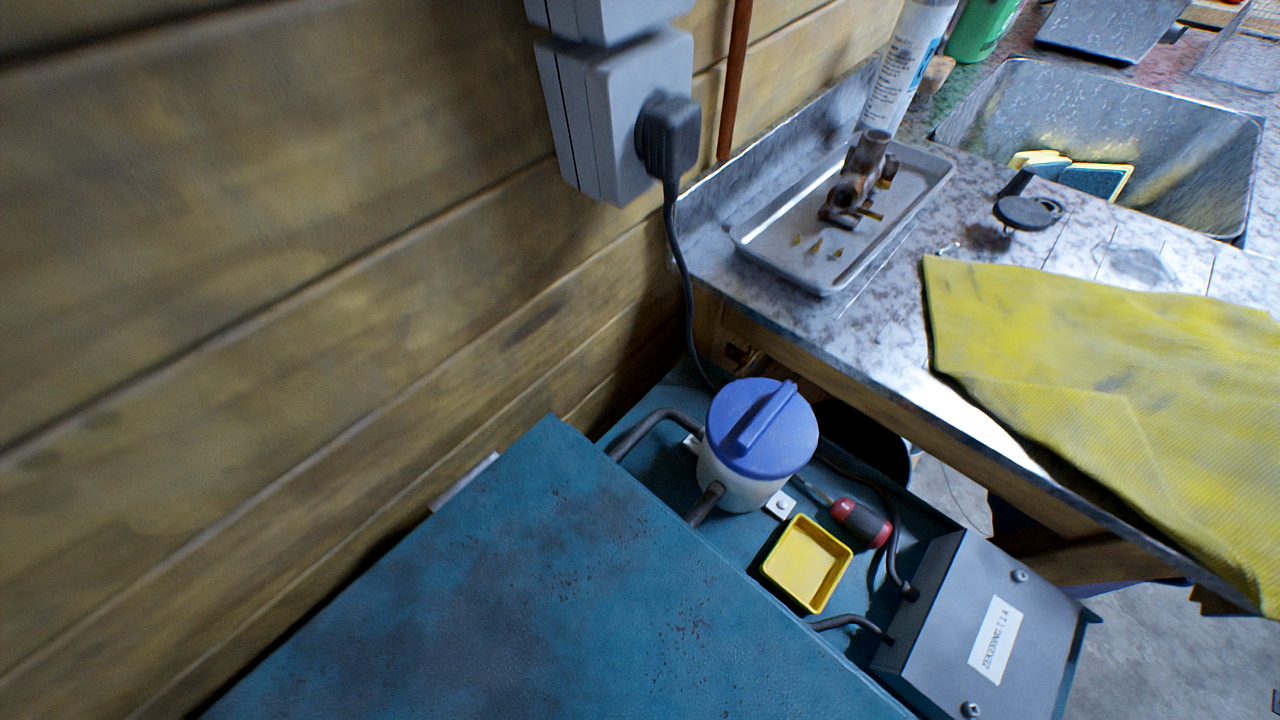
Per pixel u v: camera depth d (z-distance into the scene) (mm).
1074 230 449
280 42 147
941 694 273
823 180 496
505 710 223
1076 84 670
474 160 225
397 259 224
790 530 375
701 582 257
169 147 142
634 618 246
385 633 242
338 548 321
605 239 351
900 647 302
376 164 191
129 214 143
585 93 210
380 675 232
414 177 207
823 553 365
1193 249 433
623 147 230
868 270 416
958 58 670
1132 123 658
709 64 325
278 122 158
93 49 123
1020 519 609
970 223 456
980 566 315
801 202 473
